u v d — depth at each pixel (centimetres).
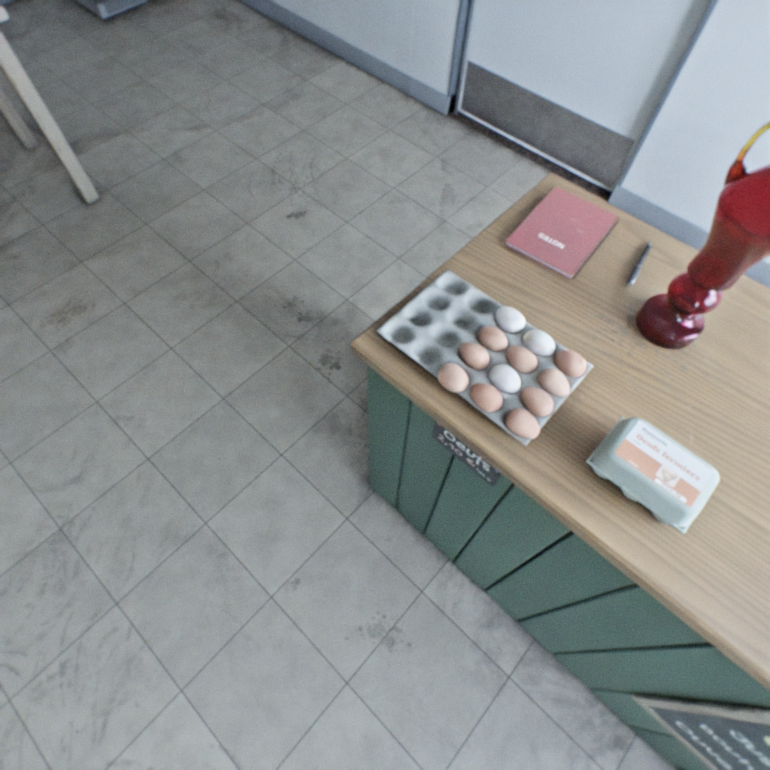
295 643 146.8
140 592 153.3
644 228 104.2
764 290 96.2
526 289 95.7
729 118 188.2
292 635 147.9
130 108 274.7
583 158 243.0
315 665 144.1
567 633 119.3
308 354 197.0
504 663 145.0
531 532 95.1
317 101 280.7
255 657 145.0
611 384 85.5
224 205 238.3
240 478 171.4
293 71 295.0
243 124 269.4
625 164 231.0
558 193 107.6
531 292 95.4
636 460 71.2
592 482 76.8
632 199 233.0
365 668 143.9
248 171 250.7
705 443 80.3
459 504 113.7
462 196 243.7
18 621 149.1
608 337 90.4
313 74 293.7
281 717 138.0
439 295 92.5
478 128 270.6
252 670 143.4
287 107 277.5
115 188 242.9
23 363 193.2
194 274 216.7
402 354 88.0
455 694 141.1
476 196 243.8
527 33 224.2
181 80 288.6
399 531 163.2
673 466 70.8
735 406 83.7
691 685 89.3
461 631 148.9
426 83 272.4
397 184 247.4
